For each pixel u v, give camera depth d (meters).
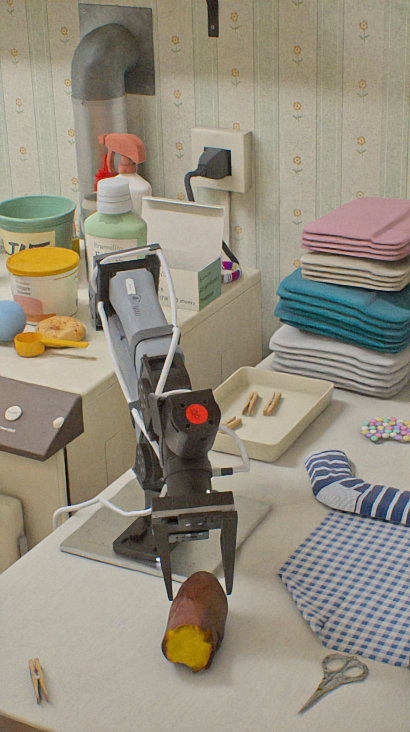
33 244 2.429
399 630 1.598
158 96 2.611
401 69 2.341
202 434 1.566
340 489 1.869
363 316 2.143
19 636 1.610
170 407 1.585
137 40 2.582
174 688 1.511
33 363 2.152
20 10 2.697
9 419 2.037
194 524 1.596
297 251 2.588
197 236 2.391
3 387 2.087
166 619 1.633
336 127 2.446
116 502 1.875
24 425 2.027
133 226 2.169
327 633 1.597
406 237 2.145
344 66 2.393
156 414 1.616
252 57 2.477
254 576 1.714
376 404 2.160
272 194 2.567
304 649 1.570
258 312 2.544
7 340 2.225
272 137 2.520
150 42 2.569
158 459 1.722
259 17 2.439
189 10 2.505
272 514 1.854
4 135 2.840
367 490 1.865
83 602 1.672
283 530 1.814
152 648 1.581
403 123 2.378
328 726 1.444
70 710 1.481
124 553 1.751
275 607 1.650
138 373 1.719
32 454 1.991
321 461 1.941
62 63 2.695
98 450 2.116
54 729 1.453
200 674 1.533
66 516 2.071
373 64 2.364
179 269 2.426
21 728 1.475
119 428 2.162
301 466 1.977
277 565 1.736
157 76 2.595
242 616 1.635
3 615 1.651
